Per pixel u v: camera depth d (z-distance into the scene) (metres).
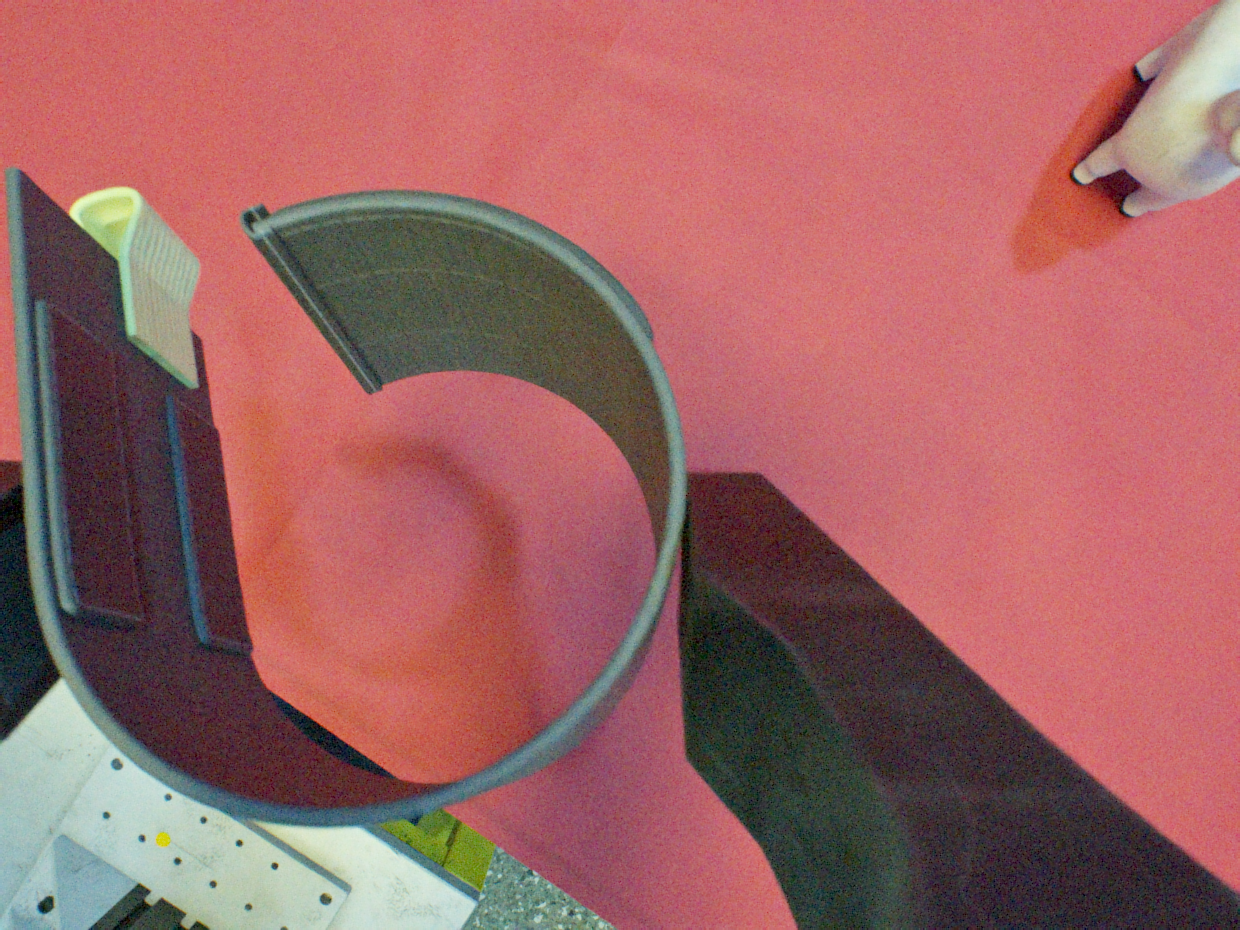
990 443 0.297
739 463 0.298
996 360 0.296
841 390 0.297
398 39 0.298
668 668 0.300
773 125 0.296
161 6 0.299
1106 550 0.297
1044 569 0.297
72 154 0.300
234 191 0.300
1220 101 0.225
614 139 0.297
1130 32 0.294
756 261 0.297
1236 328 0.295
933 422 0.297
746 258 0.297
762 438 0.298
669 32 0.296
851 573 0.080
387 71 0.298
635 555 0.299
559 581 0.300
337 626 0.301
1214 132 0.225
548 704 0.301
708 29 0.296
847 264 0.297
